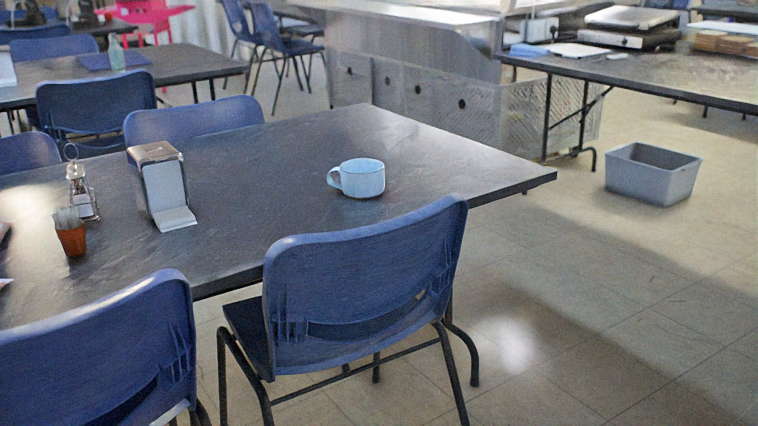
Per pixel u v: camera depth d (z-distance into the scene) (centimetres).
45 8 497.4
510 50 315.5
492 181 159.6
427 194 153.4
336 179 164.4
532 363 212.5
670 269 265.3
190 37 682.6
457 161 173.6
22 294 117.1
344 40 437.3
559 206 326.4
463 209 135.8
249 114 214.8
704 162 376.3
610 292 250.7
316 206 149.1
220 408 176.3
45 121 254.3
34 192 163.3
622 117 464.7
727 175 356.8
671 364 209.7
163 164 141.6
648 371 206.9
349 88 450.3
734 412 188.7
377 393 201.6
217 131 212.6
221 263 125.4
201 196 157.1
